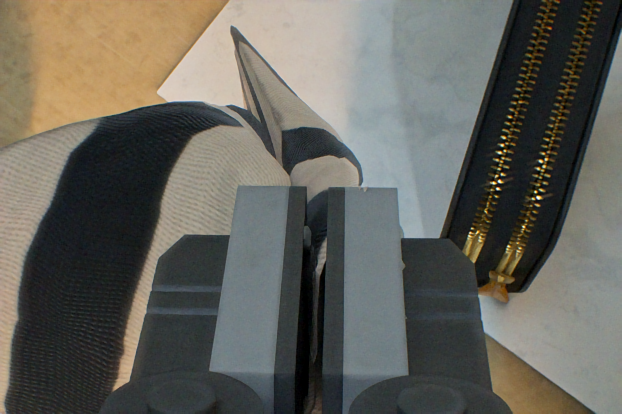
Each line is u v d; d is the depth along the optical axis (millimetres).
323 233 145
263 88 246
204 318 134
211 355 120
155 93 639
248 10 640
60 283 173
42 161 176
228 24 640
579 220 615
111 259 170
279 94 245
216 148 163
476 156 519
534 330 608
